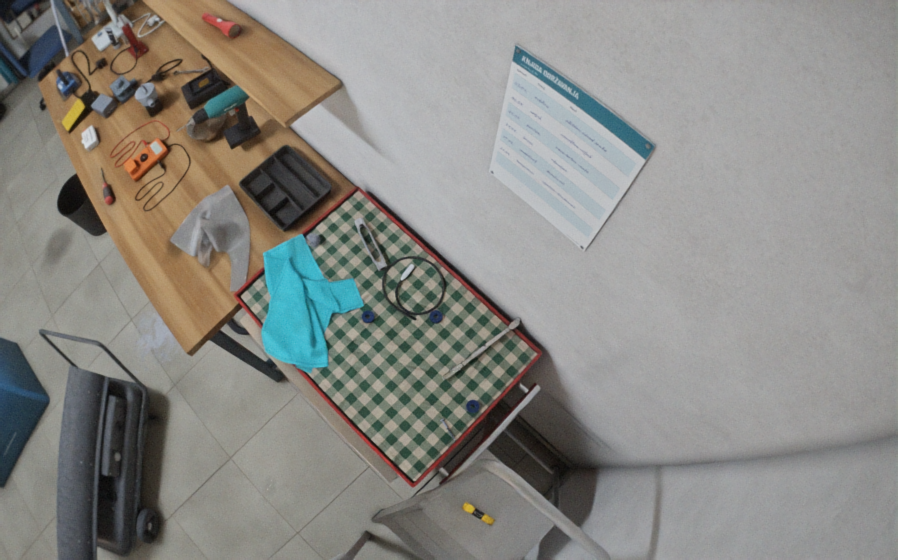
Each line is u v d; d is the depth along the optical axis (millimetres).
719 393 748
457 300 1268
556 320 1071
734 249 519
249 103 1564
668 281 668
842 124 298
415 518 1406
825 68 278
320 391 1165
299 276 1251
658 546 850
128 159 1480
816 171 354
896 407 400
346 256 1302
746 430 747
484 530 1224
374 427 1148
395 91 870
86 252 2308
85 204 2071
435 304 1263
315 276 1278
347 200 1362
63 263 2279
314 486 1959
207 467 1956
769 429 684
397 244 1319
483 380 1197
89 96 1555
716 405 780
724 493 789
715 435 852
